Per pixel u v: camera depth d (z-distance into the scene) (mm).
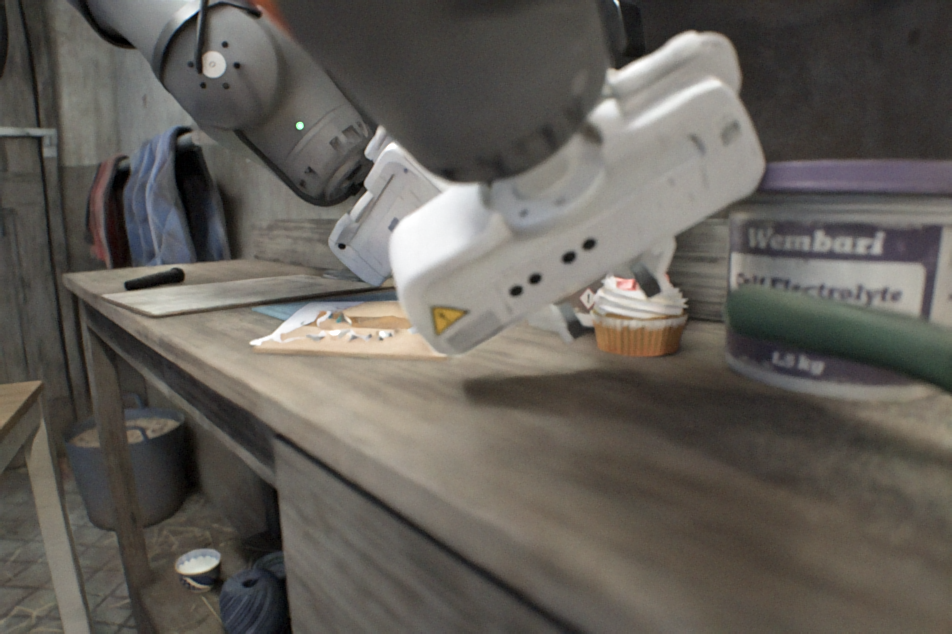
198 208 1469
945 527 183
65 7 2153
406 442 266
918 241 286
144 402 2566
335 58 209
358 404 319
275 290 755
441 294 309
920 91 402
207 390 510
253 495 1646
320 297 720
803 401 312
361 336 457
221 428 494
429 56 198
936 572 160
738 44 497
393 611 271
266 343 451
